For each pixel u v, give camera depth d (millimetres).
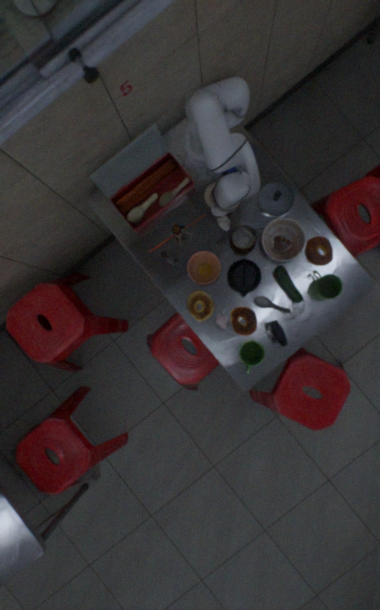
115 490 2594
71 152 1531
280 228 1814
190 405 2584
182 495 2577
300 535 2546
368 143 2566
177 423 2585
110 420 2602
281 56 2043
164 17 1269
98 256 2621
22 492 2617
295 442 2556
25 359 2629
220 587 2560
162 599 2572
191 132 1601
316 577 2538
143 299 2606
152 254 1852
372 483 2534
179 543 2573
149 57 1379
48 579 2602
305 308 1822
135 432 2595
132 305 2608
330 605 2533
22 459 2164
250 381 1827
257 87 2157
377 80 2570
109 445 2369
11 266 1977
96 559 2593
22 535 1855
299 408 2114
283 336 1667
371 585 2525
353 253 2152
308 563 2541
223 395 2577
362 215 2561
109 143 1653
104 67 1276
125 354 2604
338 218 2121
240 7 1486
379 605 2521
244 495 2563
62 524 2604
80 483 2603
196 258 1818
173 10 1270
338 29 2235
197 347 2139
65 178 1651
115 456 2598
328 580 2535
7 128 765
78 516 2601
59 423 2160
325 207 2134
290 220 1773
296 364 2117
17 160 1365
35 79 746
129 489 2591
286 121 2587
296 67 2283
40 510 2610
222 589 2559
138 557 2582
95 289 2619
